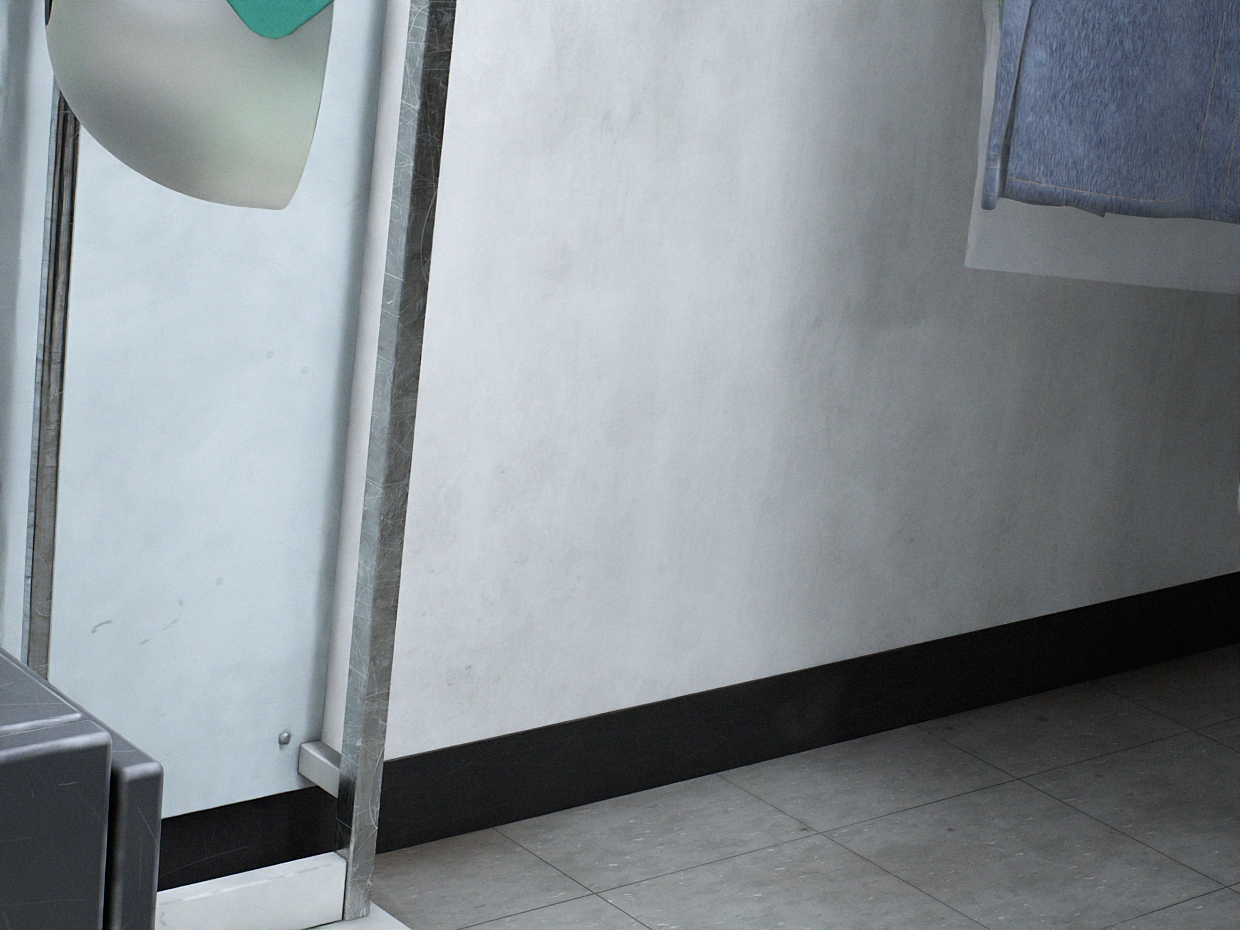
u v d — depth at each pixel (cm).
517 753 308.0
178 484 268.0
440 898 292.3
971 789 332.0
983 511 344.6
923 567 340.8
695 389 308.7
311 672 284.8
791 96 304.6
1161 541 368.6
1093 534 359.3
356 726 278.3
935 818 323.5
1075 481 353.9
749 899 299.9
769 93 302.5
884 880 307.4
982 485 343.0
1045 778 337.2
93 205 253.1
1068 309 343.2
